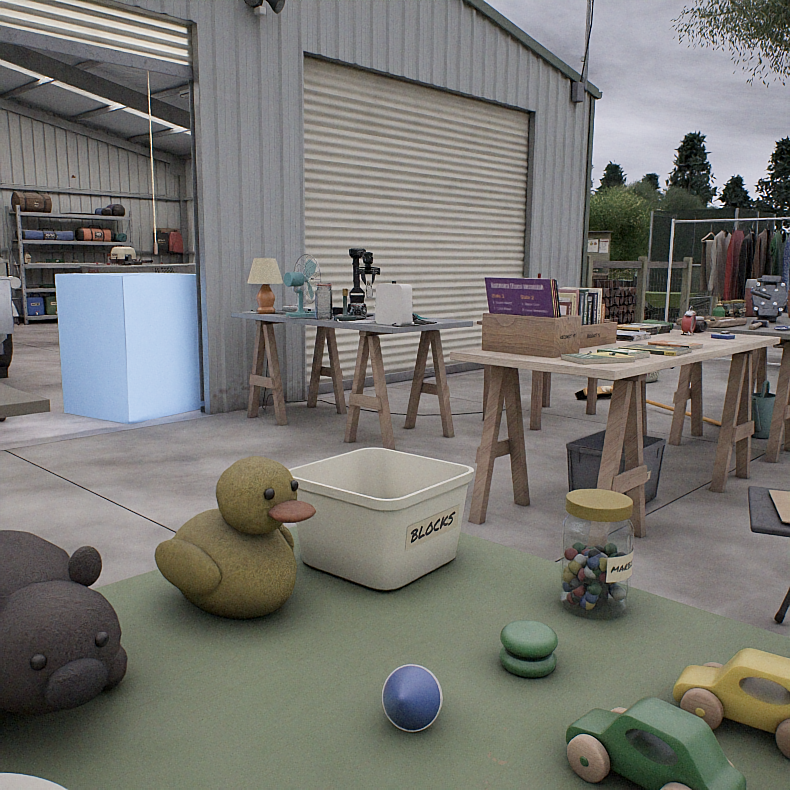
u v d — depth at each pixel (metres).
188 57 5.193
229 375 5.650
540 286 2.989
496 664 0.726
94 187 13.737
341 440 4.819
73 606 0.580
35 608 0.569
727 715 0.624
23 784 0.485
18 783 0.486
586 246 9.070
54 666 0.559
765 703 0.605
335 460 1.014
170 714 0.642
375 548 0.861
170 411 5.531
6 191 12.679
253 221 5.631
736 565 2.892
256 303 5.744
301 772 0.571
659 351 3.155
